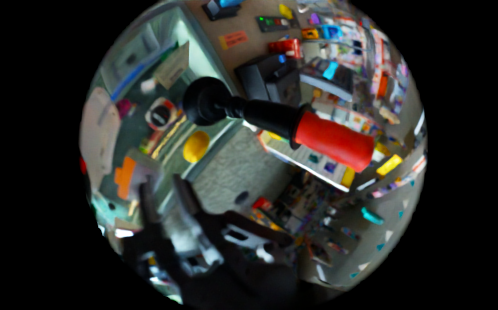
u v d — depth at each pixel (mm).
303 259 2087
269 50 316
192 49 227
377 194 914
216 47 204
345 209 2383
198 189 1480
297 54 260
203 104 182
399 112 648
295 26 319
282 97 272
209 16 119
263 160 2499
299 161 1664
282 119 90
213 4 78
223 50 222
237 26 192
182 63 132
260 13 189
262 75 241
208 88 176
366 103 2057
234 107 144
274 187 4051
